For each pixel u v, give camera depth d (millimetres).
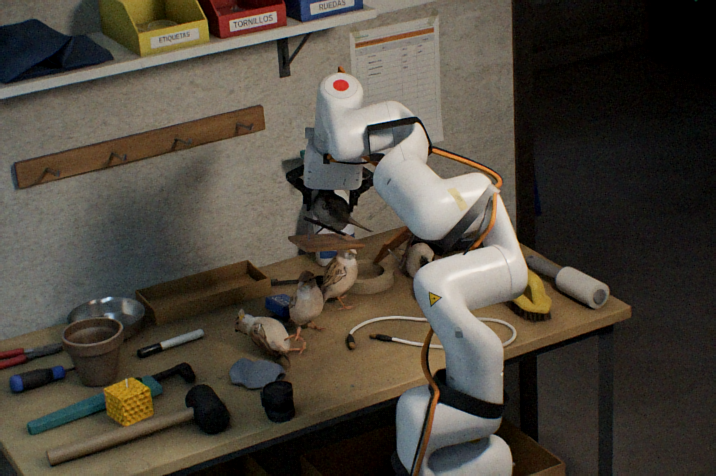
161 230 3105
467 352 2191
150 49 2734
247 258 3226
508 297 2245
